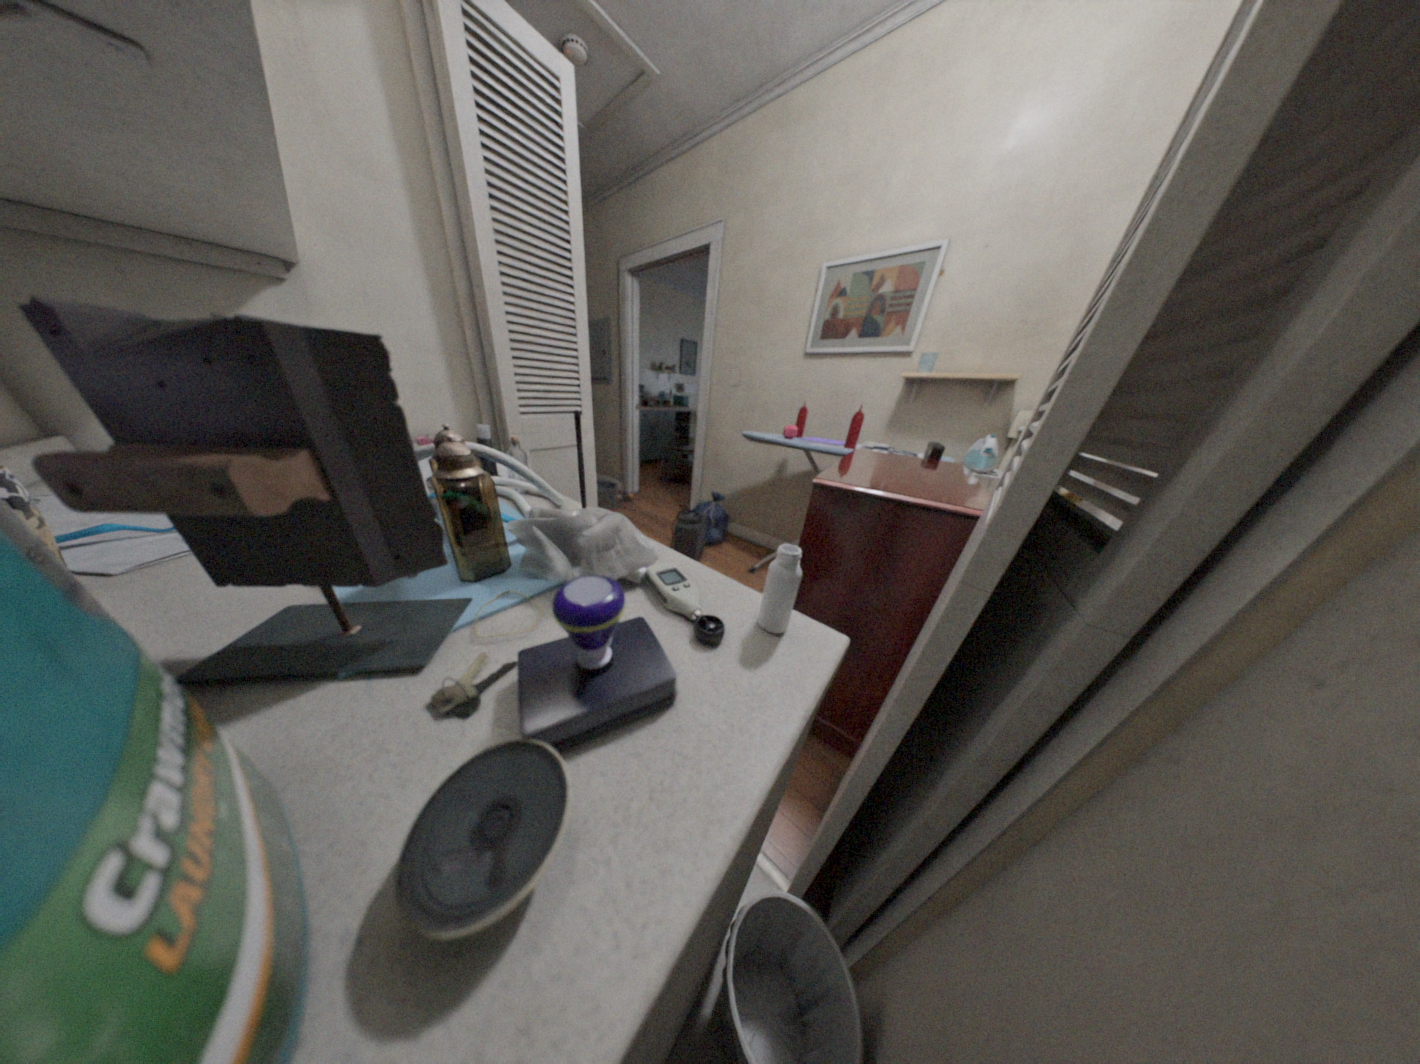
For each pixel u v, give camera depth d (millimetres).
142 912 66
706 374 2330
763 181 1734
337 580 205
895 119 1324
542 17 1326
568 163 970
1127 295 213
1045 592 347
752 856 342
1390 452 156
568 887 130
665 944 118
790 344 1884
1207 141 181
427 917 105
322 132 698
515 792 145
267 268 693
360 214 776
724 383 2269
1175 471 235
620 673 201
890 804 580
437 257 904
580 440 400
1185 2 869
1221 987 153
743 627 287
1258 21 163
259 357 149
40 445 540
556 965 112
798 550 259
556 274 1059
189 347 145
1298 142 233
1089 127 1026
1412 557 151
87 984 56
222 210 500
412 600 282
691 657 251
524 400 1103
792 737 195
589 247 2823
